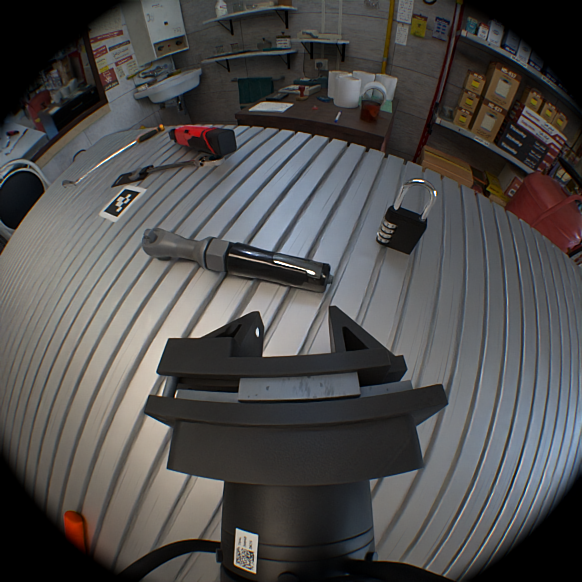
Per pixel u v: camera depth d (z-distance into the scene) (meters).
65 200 0.403
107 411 0.184
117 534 0.104
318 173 0.347
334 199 0.316
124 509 0.127
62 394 0.185
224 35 0.834
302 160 0.367
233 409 0.062
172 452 0.054
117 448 0.165
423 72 0.728
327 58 0.878
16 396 0.164
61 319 0.242
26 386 0.178
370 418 0.056
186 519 0.135
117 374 0.205
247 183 0.340
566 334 0.198
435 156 0.771
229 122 1.560
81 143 0.844
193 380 0.080
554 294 0.233
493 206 0.328
